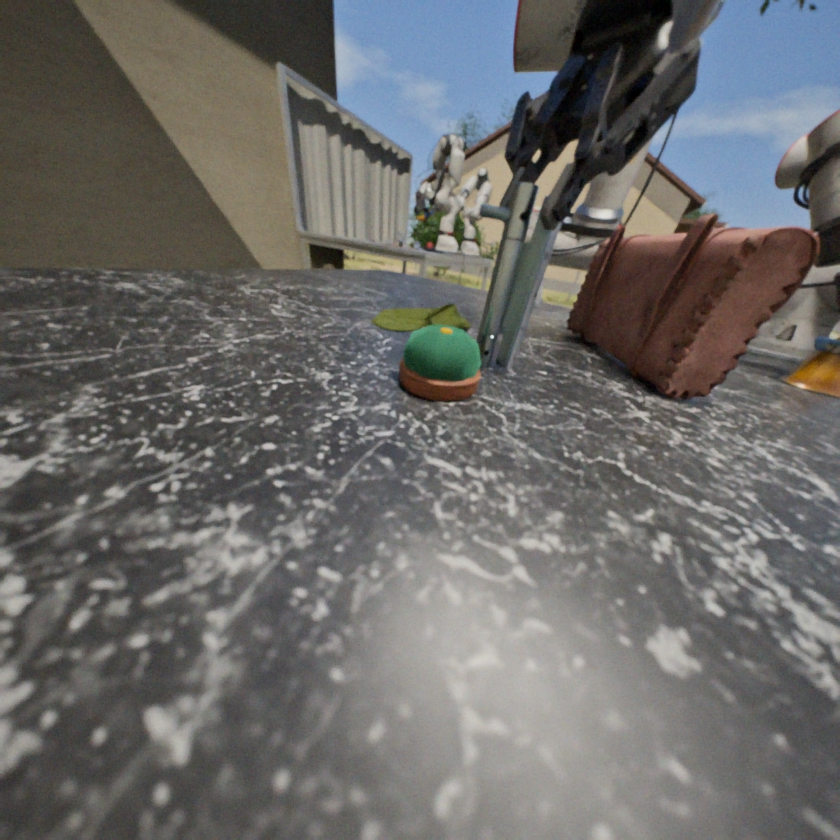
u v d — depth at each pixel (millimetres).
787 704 84
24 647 72
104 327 250
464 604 95
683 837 61
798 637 101
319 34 1972
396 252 1940
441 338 205
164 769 59
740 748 74
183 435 146
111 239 1462
